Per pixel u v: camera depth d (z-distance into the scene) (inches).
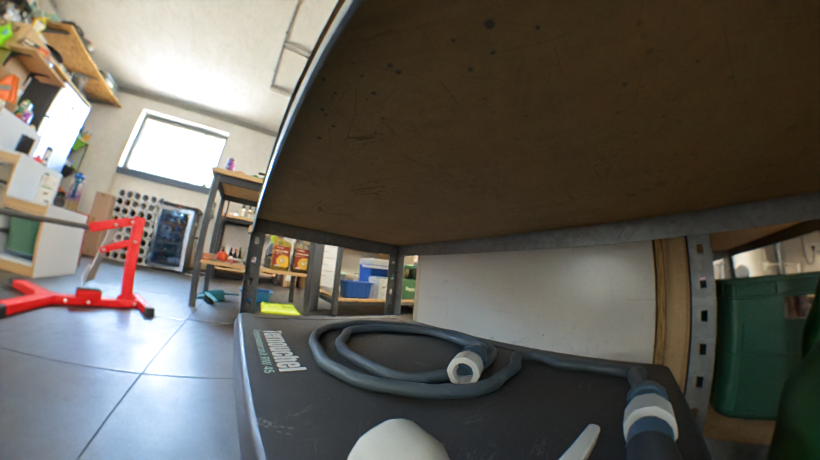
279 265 56.99
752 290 5.34
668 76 2.37
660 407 2.85
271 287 107.12
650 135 3.96
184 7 48.17
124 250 74.51
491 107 4.58
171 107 96.94
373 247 27.07
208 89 94.12
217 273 109.20
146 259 81.26
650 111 3.29
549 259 15.28
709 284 6.65
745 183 3.90
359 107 5.04
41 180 20.64
